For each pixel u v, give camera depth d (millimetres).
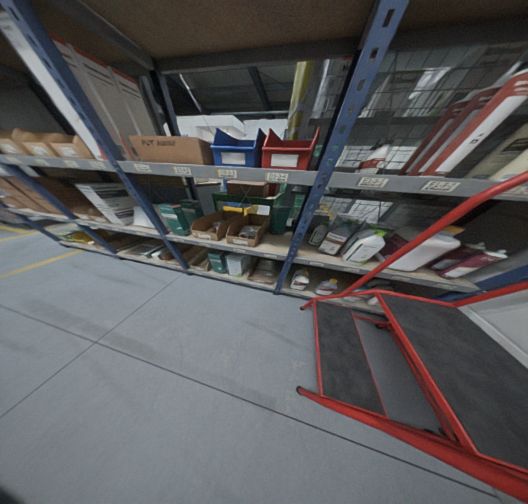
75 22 413
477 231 634
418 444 253
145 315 855
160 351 691
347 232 593
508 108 252
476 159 724
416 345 400
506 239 543
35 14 312
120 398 545
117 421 495
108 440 460
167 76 4610
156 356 672
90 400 536
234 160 441
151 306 912
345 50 425
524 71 230
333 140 325
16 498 374
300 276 869
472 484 427
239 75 4529
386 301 540
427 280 575
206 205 1275
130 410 519
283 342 759
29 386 560
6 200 1085
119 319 824
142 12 376
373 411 416
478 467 189
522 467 233
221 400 555
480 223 632
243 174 436
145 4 357
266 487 405
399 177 346
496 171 359
